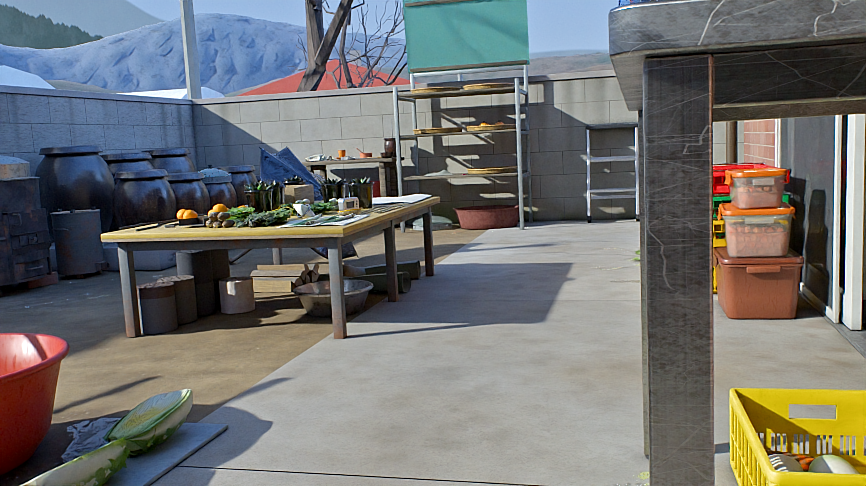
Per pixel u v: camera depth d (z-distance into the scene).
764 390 1.665
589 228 6.179
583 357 2.598
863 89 0.473
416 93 6.379
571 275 4.137
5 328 3.554
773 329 2.834
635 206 6.704
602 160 6.541
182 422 2.012
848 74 0.473
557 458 1.794
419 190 7.032
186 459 1.902
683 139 0.492
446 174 6.646
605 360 2.551
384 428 2.040
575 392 2.248
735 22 0.458
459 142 6.988
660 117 0.493
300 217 3.409
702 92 0.486
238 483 1.748
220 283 3.611
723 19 0.459
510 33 6.653
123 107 6.555
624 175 6.690
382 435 1.991
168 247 3.146
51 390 1.950
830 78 0.476
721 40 0.461
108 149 6.359
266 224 3.089
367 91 7.112
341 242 3.023
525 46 6.650
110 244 5.353
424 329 3.103
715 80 0.491
